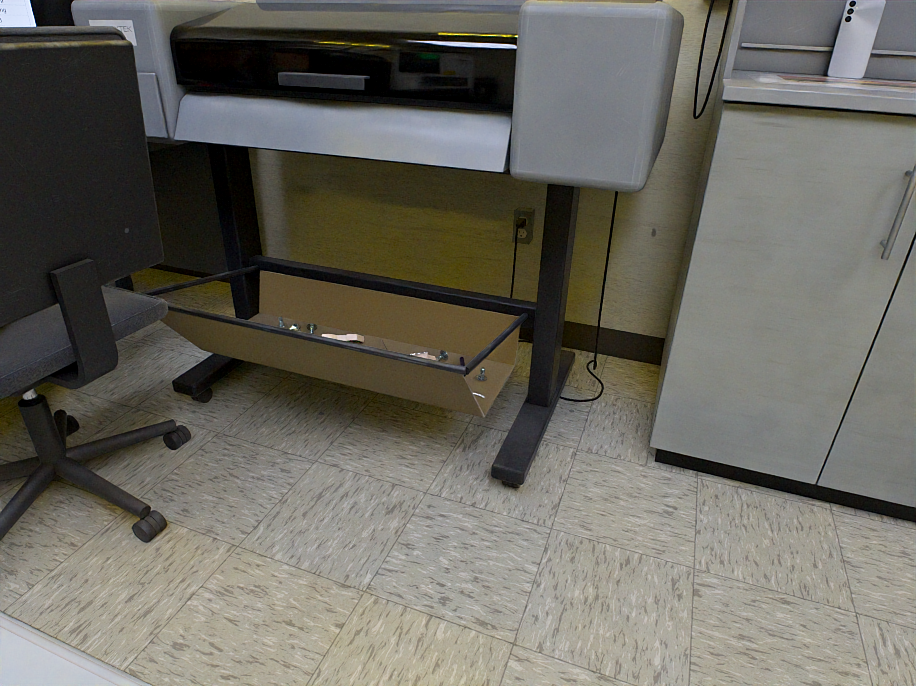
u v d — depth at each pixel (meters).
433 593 1.166
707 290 1.239
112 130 0.988
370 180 2.058
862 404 1.227
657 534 1.315
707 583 1.200
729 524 1.346
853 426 1.253
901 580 1.212
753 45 1.461
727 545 1.290
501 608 1.139
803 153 1.068
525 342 2.099
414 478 1.461
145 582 1.169
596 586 1.189
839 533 1.326
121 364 1.902
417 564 1.228
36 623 1.079
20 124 0.851
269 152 2.153
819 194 1.088
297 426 1.635
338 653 1.049
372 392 1.794
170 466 1.476
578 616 1.127
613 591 1.179
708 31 1.520
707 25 1.438
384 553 1.252
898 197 1.045
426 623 1.107
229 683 0.994
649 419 1.704
